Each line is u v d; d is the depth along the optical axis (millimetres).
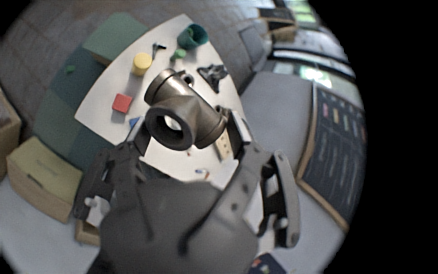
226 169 729
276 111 598
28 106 303
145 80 284
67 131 593
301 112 383
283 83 592
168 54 267
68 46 305
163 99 84
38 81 287
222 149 521
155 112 73
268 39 703
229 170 707
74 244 385
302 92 377
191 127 68
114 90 262
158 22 476
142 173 77
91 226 682
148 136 101
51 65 302
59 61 330
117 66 232
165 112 68
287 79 550
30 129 381
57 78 387
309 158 244
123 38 315
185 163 497
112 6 247
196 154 501
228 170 713
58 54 291
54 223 374
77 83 493
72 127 604
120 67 237
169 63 283
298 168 302
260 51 916
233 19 552
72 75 445
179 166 490
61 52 298
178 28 224
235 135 69
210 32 629
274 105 631
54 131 532
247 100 903
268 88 743
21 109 253
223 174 724
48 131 500
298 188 269
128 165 54
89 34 338
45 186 336
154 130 93
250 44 804
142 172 78
